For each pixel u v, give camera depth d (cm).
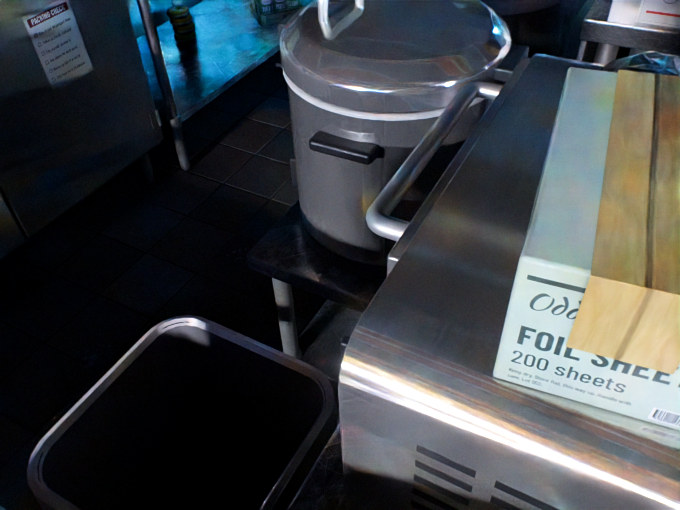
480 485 37.5
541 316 30.0
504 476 35.5
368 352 37.1
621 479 31.7
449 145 95.7
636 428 32.2
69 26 168.0
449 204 46.0
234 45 256.9
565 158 33.6
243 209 212.2
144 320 176.7
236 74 238.2
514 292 29.7
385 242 107.5
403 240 45.6
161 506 83.9
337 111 91.9
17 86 160.1
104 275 190.8
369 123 91.6
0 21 151.1
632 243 28.5
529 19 122.4
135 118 199.5
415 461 39.4
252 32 265.7
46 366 166.0
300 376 68.5
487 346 36.2
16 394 159.8
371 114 90.1
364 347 37.2
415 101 87.9
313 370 67.4
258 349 70.2
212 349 74.6
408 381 36.0
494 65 91.1
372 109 89.2
